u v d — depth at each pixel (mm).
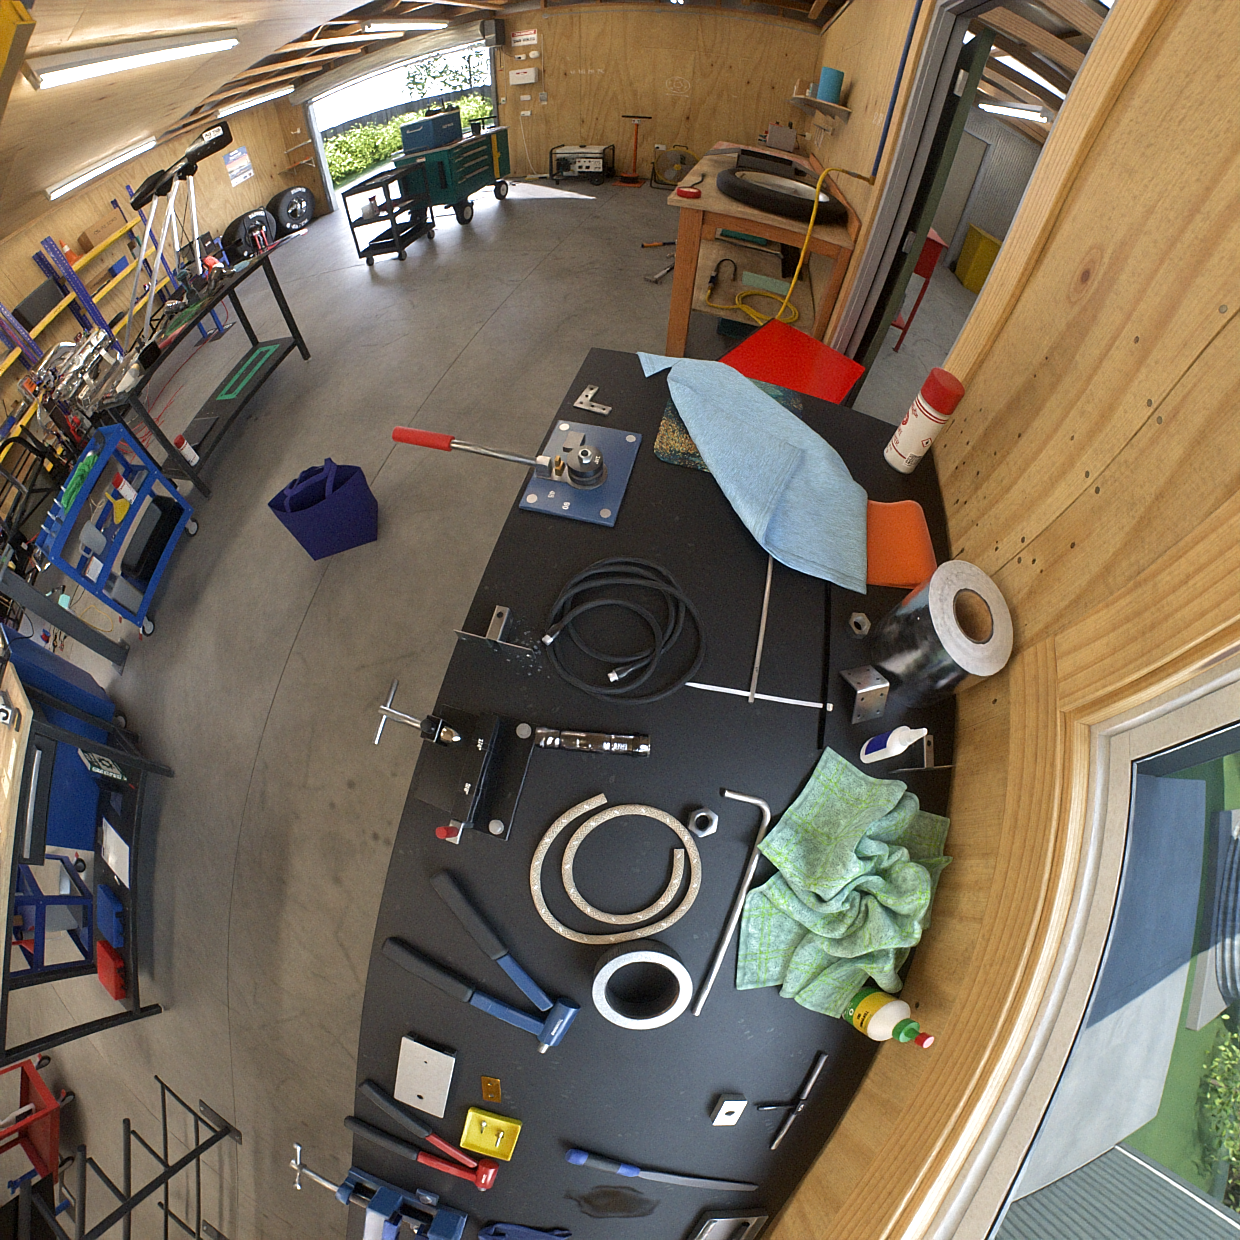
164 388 2391
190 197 1253
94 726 1019
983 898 358
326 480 1538
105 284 1348
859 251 1206
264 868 1169
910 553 630
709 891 469
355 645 1526
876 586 626
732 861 484
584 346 2170
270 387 2151
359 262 2869
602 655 568
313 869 1200
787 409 756
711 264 2149
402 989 396
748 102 2422
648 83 2407
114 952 607
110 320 1807
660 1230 192
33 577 1187
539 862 470
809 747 537
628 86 2476
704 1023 397
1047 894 256
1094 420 299
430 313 2354
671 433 718
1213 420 108
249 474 1858
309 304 2597
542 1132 308
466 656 572
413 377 2087
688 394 723
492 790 504
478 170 2667
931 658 459
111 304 1699
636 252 2694
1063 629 350
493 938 421
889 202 925
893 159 771
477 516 1741
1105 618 279
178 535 1556
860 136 1029
